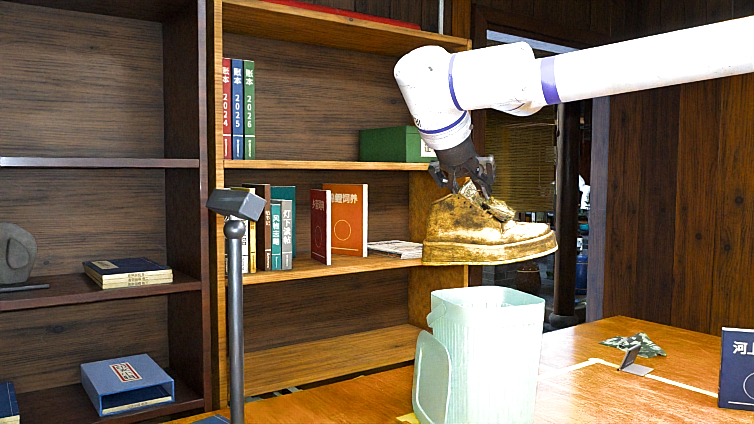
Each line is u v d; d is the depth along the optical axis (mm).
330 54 2028
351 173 2110
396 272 2258
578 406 1426
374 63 2136
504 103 983
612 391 1524
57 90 1553
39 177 1542
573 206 5057
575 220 5078
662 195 2832
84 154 1601
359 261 1852
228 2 1495
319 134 2024
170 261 1717
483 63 961
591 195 3200
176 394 1553
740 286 2557
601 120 3132
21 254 1367
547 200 4978
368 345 2012
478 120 2486
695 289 2719
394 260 1877
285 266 1690
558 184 5110
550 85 1043
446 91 999
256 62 1874
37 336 1562
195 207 1516
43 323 1569
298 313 2021
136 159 1391
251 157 1617
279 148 1940
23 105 1509
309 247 2030
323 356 1888
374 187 2172
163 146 1723
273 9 1568
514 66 934
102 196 1635
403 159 1900
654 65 956
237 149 1592
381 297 2224
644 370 1678
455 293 1353
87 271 1557
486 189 1202
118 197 1660
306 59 1976
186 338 1623
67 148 1576
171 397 1511
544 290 7121
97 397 1419
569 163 5030
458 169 1179
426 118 1055
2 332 1514
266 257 1653
